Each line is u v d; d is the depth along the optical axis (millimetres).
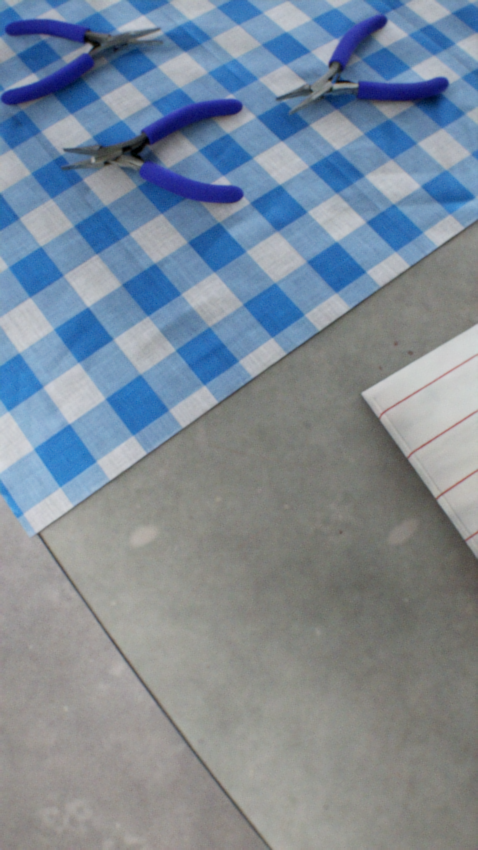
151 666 399
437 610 409
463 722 386
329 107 540
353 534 426
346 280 485
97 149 512
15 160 524
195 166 519
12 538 747
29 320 475
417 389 445
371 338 471
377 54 562
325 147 525
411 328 473
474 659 399
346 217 503
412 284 485
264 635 405
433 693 393
